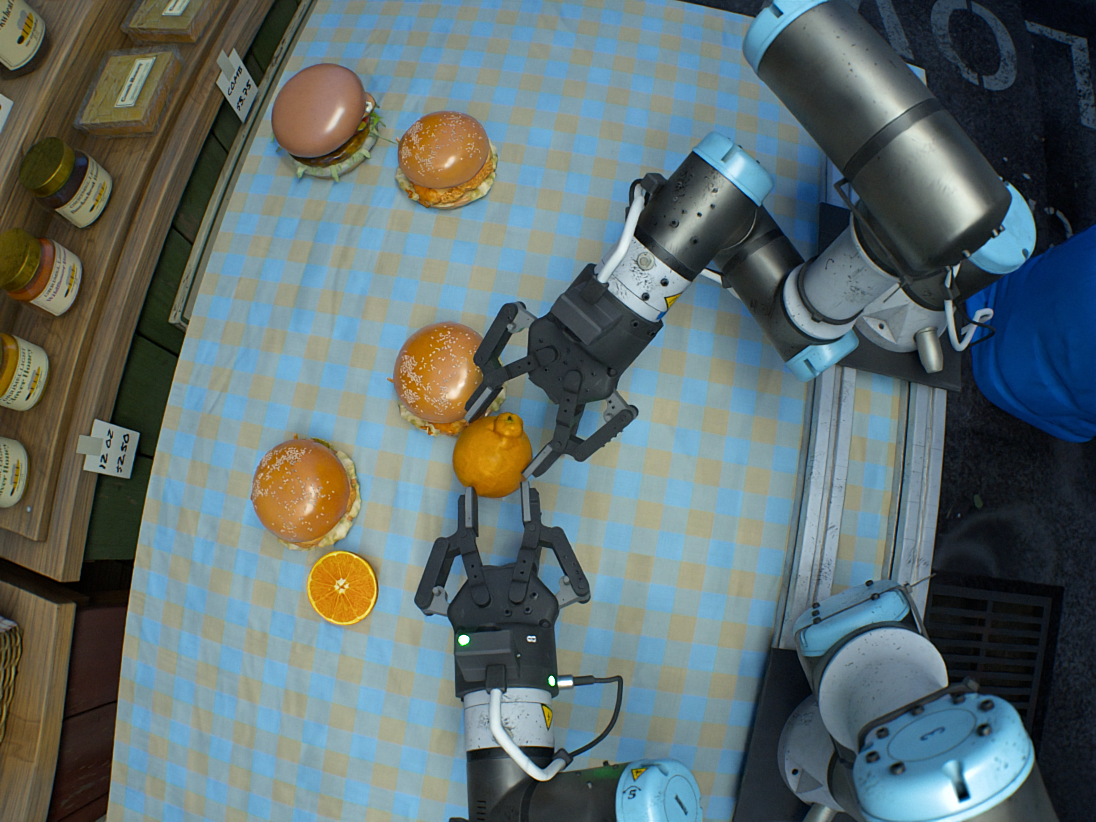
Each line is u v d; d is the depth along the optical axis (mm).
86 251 623
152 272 674
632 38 781
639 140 751
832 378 660
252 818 605
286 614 650
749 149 752
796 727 567
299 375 696
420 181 684
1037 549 1437
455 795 618
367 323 707
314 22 787
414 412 640
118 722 620
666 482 679
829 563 625
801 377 530
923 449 647
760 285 523
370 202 733
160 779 609
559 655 647
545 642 470
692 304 714
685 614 655
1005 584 1422
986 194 293
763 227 523
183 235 761
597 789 360
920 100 303
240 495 671
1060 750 1338
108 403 637
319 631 647
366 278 716
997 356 1416
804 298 473
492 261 721
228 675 636
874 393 699
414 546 665
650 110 760
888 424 693
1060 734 1347
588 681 467
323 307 710
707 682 642
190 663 636
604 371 523
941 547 1440
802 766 539
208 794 609
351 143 699
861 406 696
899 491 663
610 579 661
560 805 367
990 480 1470
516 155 746
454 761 625
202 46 675
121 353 646
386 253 722
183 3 641
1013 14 1767
